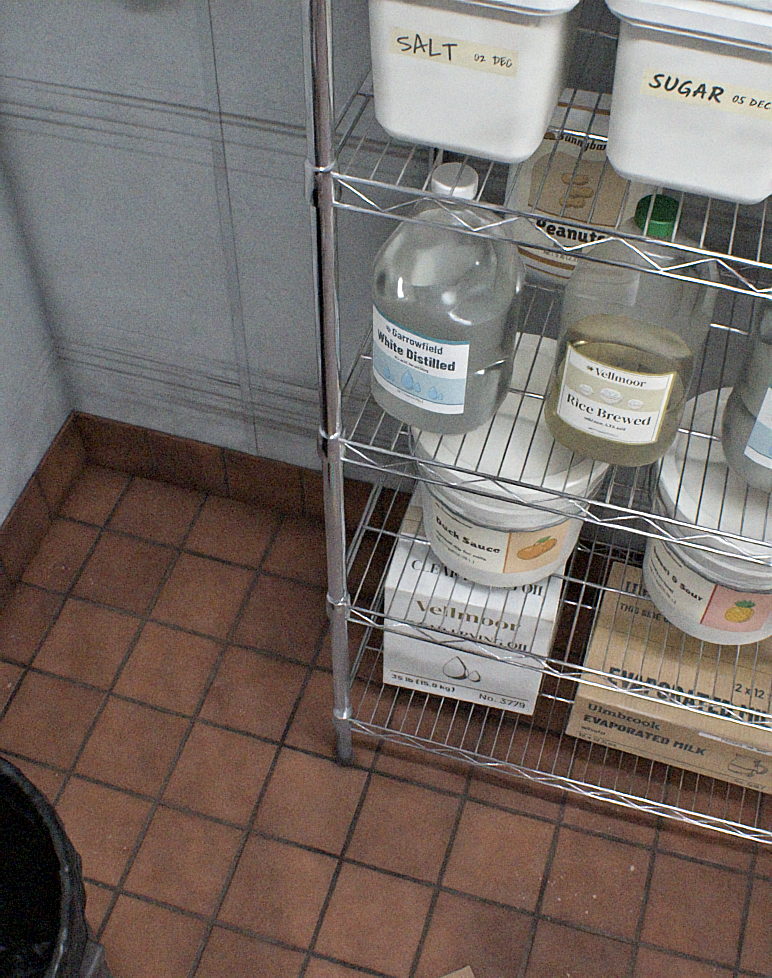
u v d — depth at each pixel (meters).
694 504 1.390
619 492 1.968
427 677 1.834
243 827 1.905
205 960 1.771
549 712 2.042
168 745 1.992
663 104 0.945
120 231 1.842
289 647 2.114
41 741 1.991
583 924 1.814
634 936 1.803
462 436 1.459
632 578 1.856
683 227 1.529
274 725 2.019
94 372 2.141
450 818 1.921
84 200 1.812
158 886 1.841
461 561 1.580
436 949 1.788
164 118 1.642
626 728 1.757
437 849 1.888
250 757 1.982
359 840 1.896
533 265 1.462
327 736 2.009
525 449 1.448
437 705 2.048
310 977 1.759
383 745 2.000
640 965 1.775
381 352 1.273
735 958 1.781
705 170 0.984
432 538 1.612
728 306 1.605
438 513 1.537
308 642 2.121
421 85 0.990
